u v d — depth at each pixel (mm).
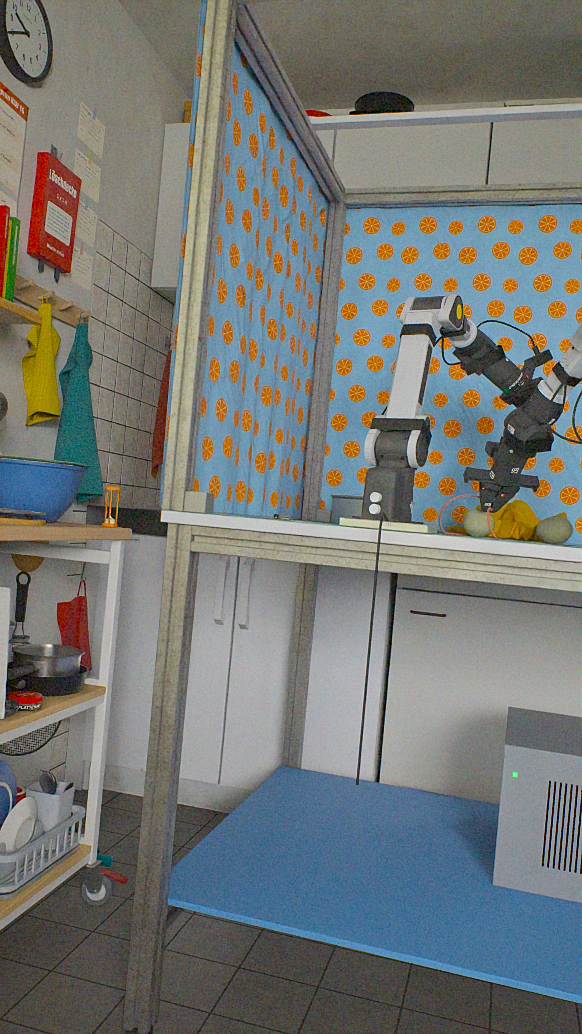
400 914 1455
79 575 2592
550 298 2166
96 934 1742
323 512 2272
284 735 2267
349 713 2357
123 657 2550
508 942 1390
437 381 2247
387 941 1357
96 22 2410
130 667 2543
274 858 1645
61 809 1775
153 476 3039
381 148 2681
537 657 2235
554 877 1580
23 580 2293
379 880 1587
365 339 2301
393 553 1299
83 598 1981
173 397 1403
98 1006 1495
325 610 2384
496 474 1622
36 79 2101
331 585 2382
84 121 2391
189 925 1814
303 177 2060
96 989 1546
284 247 1953
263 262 1836
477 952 1347
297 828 1814
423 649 2317
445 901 1522
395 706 2333
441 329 1565
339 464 2311
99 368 2601
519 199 2153
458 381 2229
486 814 2015
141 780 2586
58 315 2320
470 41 2566
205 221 1396
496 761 2256
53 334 2278
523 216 2196
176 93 2967
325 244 2326
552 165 2536
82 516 2578
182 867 1566
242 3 1428
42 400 2156
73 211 2307
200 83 1406
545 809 1588
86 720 2578
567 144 2526
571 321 2156
